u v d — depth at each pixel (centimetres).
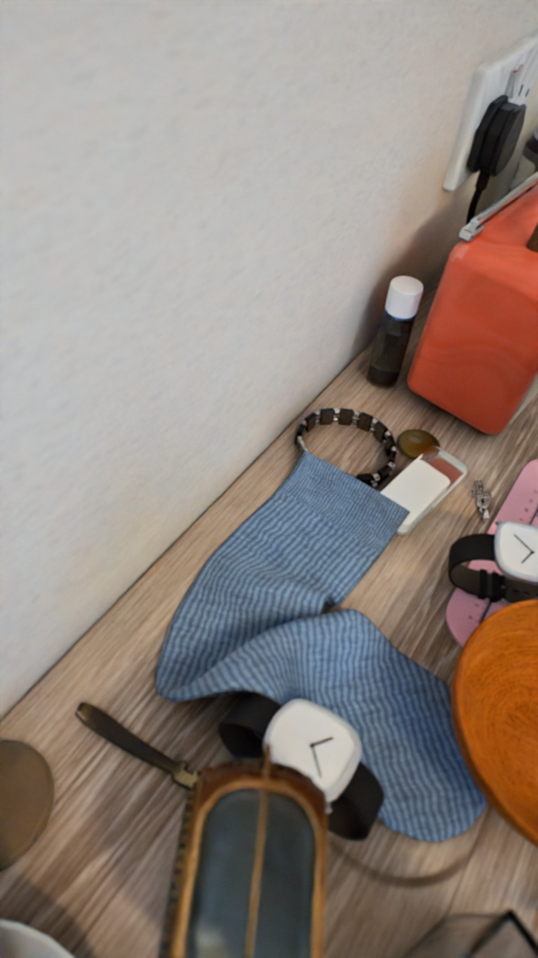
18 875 25.7
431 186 45.0
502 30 41.4
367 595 35.1
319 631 30.6
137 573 35.1
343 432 43.7
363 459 42.1
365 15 26.6
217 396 32.6
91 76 16.7
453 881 26.2
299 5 22.6
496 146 44.5
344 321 43.5
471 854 26.9
